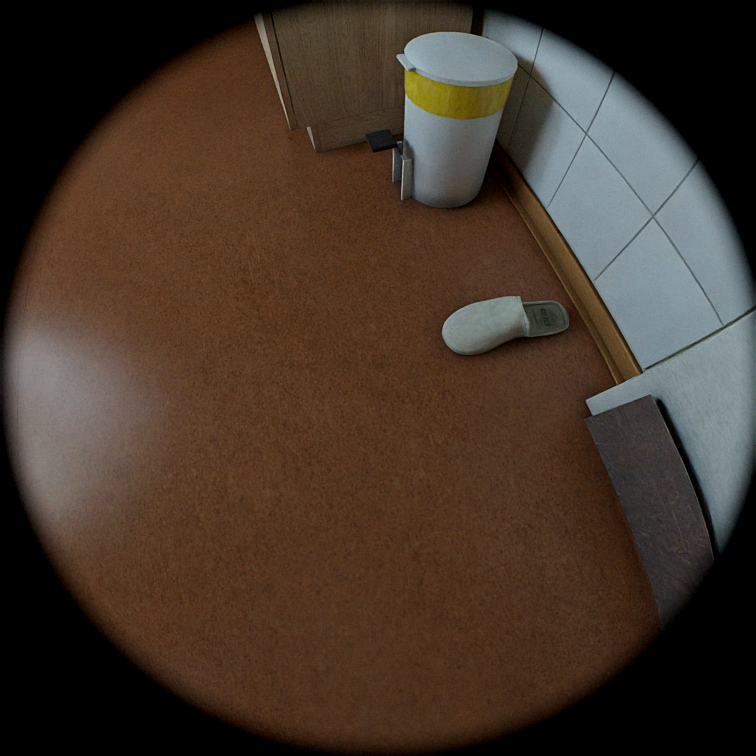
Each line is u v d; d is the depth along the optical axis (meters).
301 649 0.508
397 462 0.602
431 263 0.732
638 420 0.462
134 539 0.564
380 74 0.702
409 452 0.607
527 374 0.648
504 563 0.545
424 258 0.737
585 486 0.580
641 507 0.498
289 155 0.853
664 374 0.423
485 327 0.617
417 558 0.552
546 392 0.636
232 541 0.564
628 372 0.618
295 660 0.502
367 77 0.701
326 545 0.561
